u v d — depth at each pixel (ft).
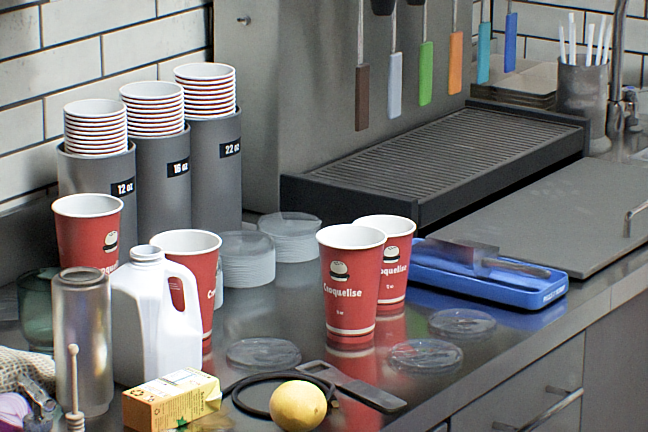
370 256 7.605
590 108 10.304
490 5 11.668
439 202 9.004
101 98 8.761
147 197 8.502
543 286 8.356
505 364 7.691
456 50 9.663
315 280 8.444
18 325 7.901
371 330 7.773
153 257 7.192
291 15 9.028
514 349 7.732
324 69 9.351
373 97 9.777
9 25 8.163
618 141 10.625
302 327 7.904
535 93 10.643
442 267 8.420
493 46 11.621
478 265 8.341
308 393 6.823
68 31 8.484
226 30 9.159
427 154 9.672
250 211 9.376
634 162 10.234
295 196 9.178
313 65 9.264
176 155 8.487
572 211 9.270
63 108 8.189
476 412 7.580
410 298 8.238
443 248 8.368
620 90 10.593
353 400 7.194
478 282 8.199
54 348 6.994
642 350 8.890
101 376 6.977
